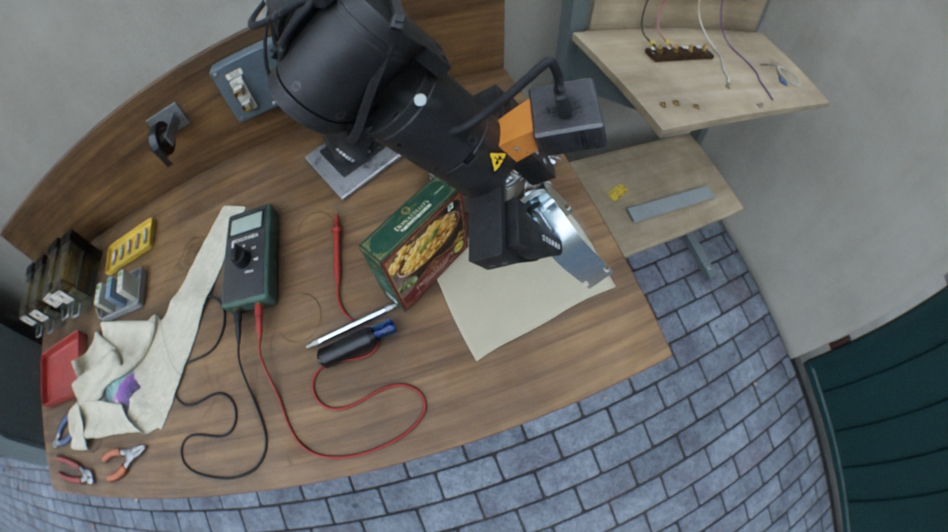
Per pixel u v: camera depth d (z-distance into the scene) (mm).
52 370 450
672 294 1328
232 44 459
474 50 664
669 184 1065
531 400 448
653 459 1075
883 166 563
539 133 209
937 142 320
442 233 455
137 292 526
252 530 985
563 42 673
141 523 913
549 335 483
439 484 1090
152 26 408
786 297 1150
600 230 546
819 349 1159
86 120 456
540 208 316
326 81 157
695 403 1143
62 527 727
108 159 482
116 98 475
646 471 1059
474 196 264
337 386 464
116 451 385
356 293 520
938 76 227
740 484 982
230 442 426
